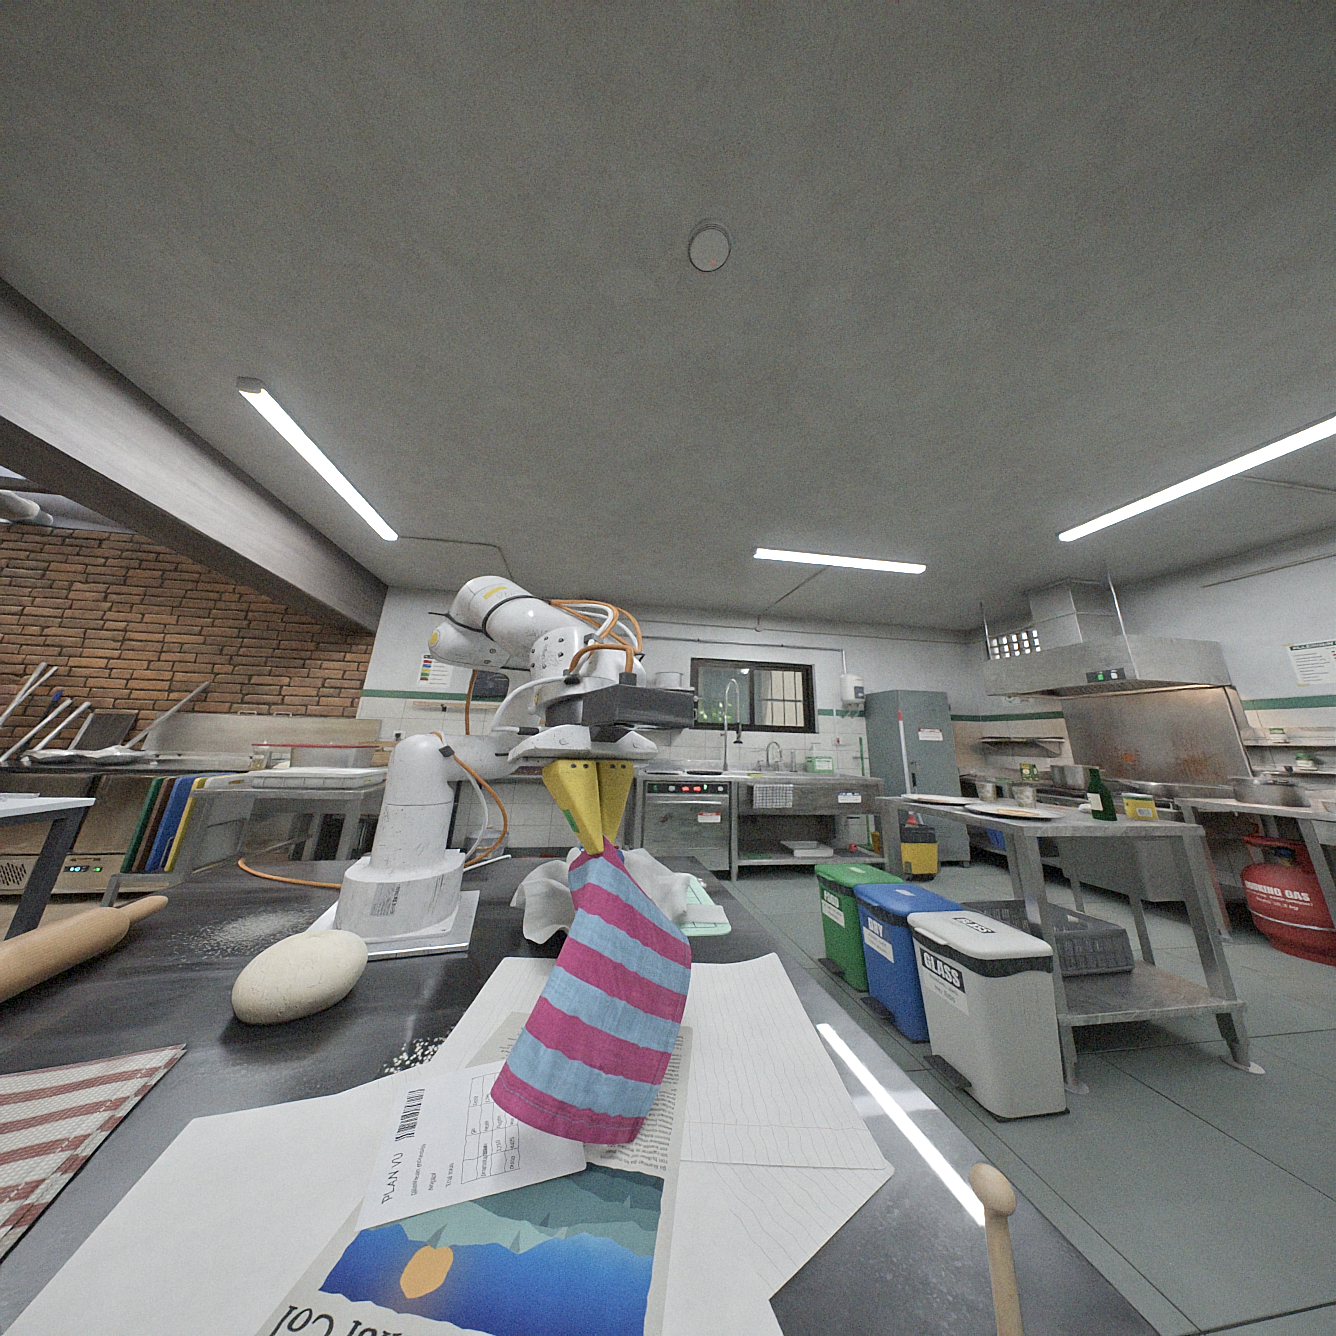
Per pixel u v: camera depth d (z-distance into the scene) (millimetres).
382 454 1923
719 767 3649
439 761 538
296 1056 301
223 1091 270
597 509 2330
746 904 2441
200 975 396
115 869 2233
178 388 1582
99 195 1013
